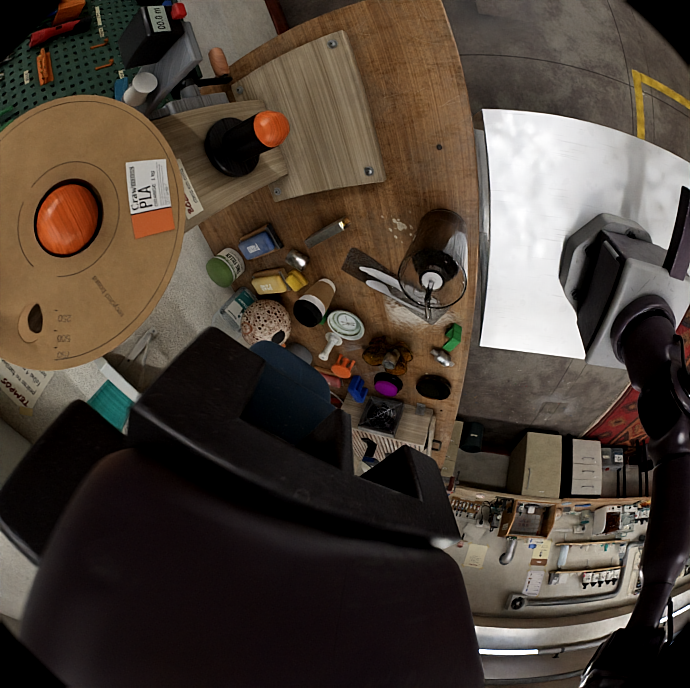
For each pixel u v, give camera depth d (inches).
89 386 14.94
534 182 11.58
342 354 29.56
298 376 3.73
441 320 20.06
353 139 11.63
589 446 65.24
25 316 3.45
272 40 7.51
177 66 3.50
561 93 16.04
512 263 16.70
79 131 2.41
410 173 12.64
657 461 4.05
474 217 12.98
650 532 2.34
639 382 7.18
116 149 3.72
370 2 4.67
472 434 89.67
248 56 8.55
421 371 26.02
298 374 3.77
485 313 21.26
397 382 28.39
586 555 46.95
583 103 14.81
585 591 34.70
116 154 3.79
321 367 33.74
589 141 7.21
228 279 23.01
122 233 4.85
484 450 101.21
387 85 8.90
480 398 80.98
